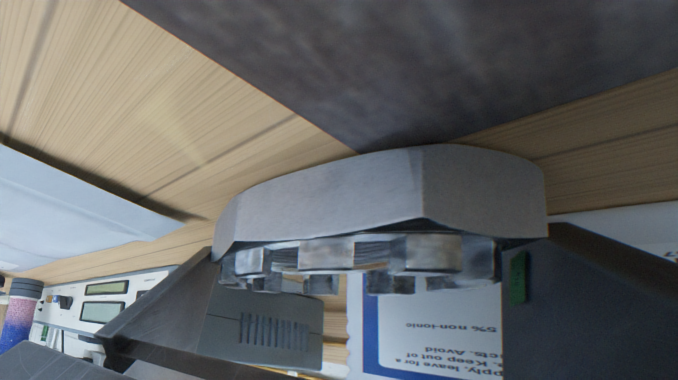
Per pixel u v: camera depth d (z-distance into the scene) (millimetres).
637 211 53
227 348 156
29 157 63
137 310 58
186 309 77
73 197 78
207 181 68
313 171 55
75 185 72
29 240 117
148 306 59
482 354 63
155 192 77
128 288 186
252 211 62
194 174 66
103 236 102
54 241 112
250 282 166
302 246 54
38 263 179
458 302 68
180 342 77
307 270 53
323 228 51
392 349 76
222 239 76
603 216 56
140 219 86
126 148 60
